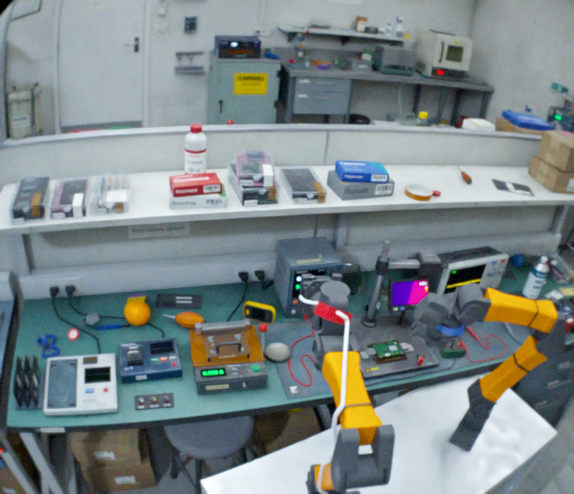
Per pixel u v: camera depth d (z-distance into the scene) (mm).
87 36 4043
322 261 1552
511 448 1258
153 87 4528
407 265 1478
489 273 1763
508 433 1306
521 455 1235
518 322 1097
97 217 1231
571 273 1947
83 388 1234
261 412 1307
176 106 4702
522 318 1090
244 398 1314
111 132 1392
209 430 1550
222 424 1577
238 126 1504
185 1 4143
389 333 1566
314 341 986
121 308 1566
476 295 1082
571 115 3328
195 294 1658
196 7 4207
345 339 933
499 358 1524
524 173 1816
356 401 833
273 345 1486
